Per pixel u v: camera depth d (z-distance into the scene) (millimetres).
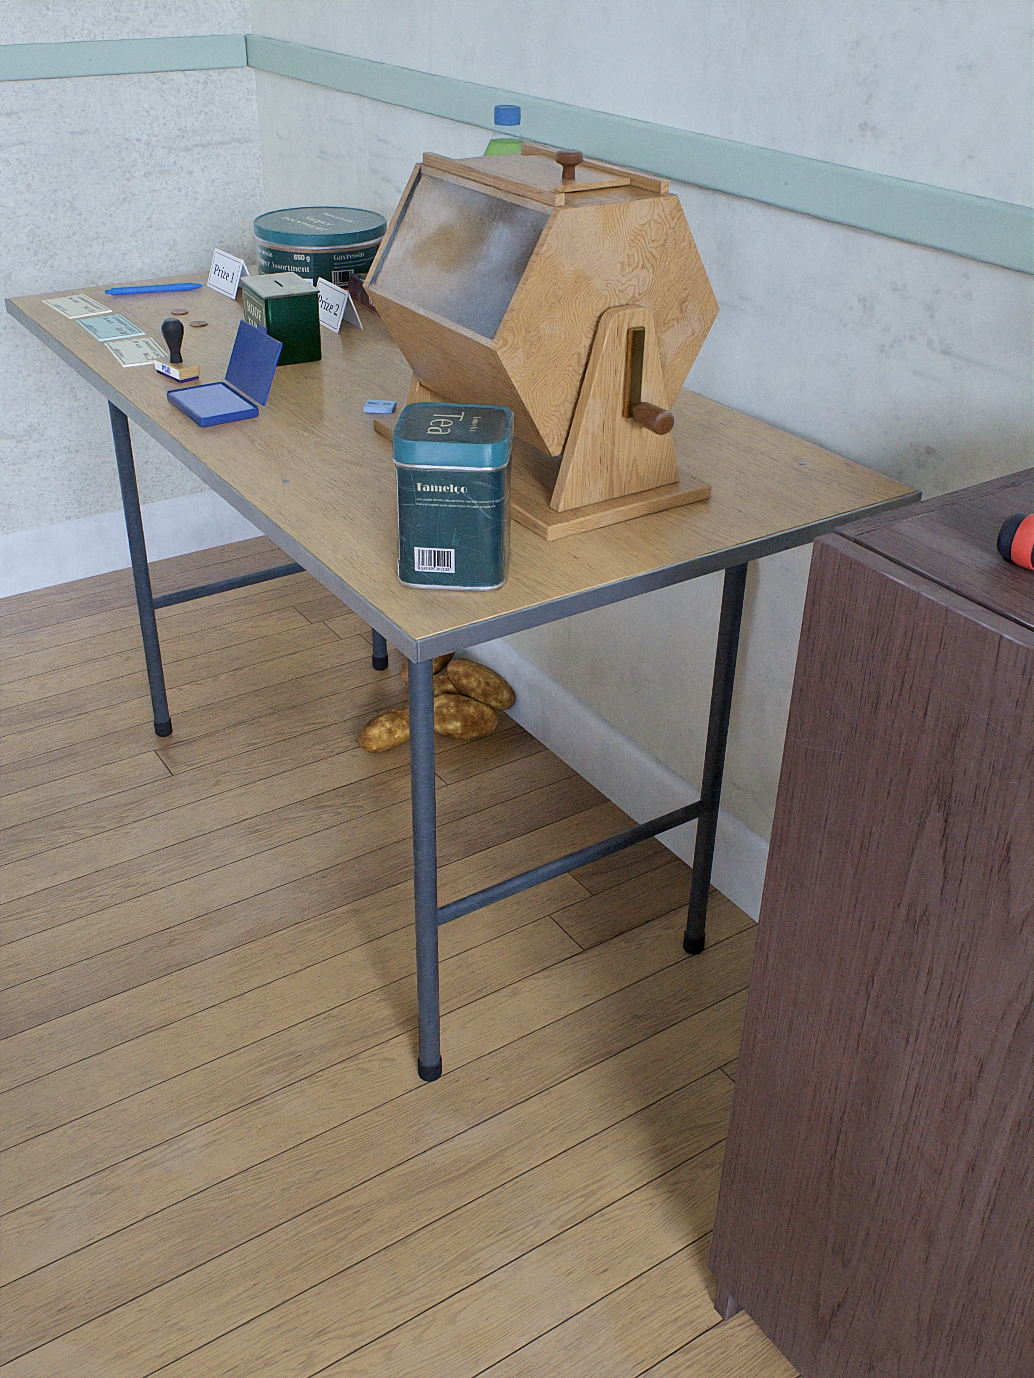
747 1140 1160
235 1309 1329
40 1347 1291
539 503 1279
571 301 1191
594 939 1804
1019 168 1203
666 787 1937
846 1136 1037
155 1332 1307
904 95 1285
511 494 1297
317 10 2203
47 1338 1299
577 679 2094
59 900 1855
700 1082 1592
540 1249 1394
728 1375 1278
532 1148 1505
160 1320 1318
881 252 1361
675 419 1532
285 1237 1401
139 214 2462
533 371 1202
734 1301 1316
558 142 1730
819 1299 1133
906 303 1352
